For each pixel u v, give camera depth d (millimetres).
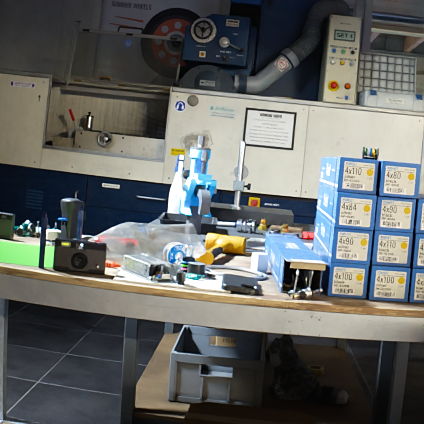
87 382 2962
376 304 1479
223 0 6290
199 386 2199
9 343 3331
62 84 4946
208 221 2632
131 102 4972
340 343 3149
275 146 4521
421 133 4601
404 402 3185
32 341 3447
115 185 4456
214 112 4516
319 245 1840
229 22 4811
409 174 1557
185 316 1406
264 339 2521
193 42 4780
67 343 3530
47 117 4443
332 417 2203
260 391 2207
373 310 1438
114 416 2603
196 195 2175
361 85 4984
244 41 4807
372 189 1560
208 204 2126
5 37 6123
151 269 1473
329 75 4776
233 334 2600
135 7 6256
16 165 4441
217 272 1648
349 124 4572
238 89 4767
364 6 6378
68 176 4439
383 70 5046
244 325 1414
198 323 1407
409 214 1561
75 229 1811
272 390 2355
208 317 1410
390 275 1533
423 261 1546
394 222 1557
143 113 4971
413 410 3072
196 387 2198
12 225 1760
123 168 4438
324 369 2775
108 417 2581
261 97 4543
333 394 2345
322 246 1754
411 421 2918
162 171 4455
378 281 1530
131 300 1401
